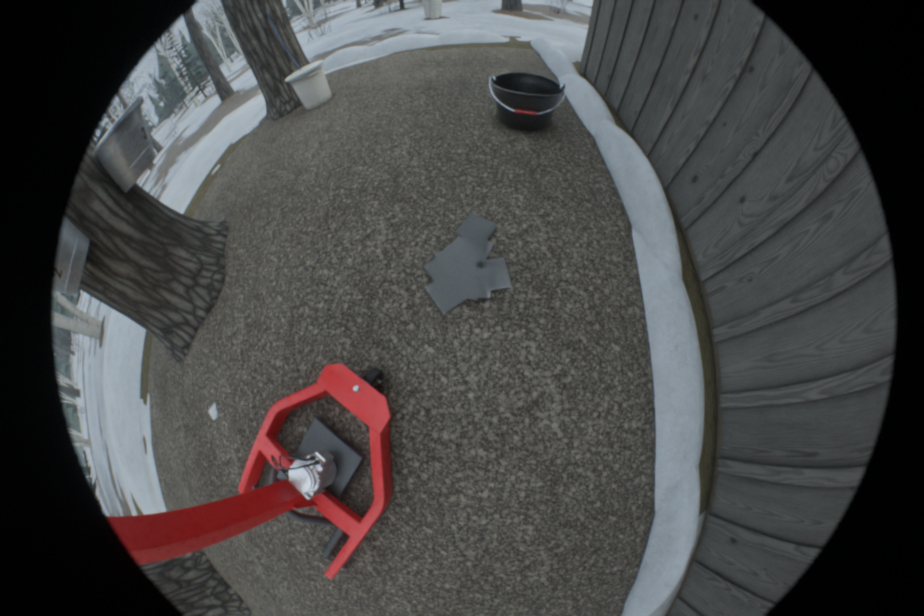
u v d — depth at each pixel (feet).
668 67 1.643
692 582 0.969
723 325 1.937
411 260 2.567
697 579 0.935
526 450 1.980
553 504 1.801
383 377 2.210
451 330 2.328
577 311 2.341
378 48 5.291
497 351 2.257
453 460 1.973
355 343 2.314
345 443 1.928
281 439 2.008
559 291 2.410
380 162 3.103
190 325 2.304
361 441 2.029
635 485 1.787
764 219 1.211
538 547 1.657
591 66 3.717
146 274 1.357
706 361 2.124
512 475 1.913
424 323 2.355
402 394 2.161
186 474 1.674
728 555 0.775
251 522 0.833
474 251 2.449
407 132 3.329
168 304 1.853
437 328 2.337
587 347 2.234
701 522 1.481
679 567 1.039
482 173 2.929
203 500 1.577
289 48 2.714
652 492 1.743
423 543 1.703
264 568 1.344
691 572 1.113
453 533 1.742
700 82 1.279
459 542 1.708
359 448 2.007
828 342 0.537
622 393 2.085
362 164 3.122
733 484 1.289
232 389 2.170
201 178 3.932
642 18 1.363
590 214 2.698
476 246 2.469
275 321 2.420
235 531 0.670
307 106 4.054
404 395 2.158
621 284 2.413
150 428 1.817
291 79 3.042
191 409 2.049
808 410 0.647
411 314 2.385
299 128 3.852
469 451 1.995
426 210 2.762
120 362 1.711
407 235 2.664
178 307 2.034
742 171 1.320
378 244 2.648
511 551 1.657
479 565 1.611
